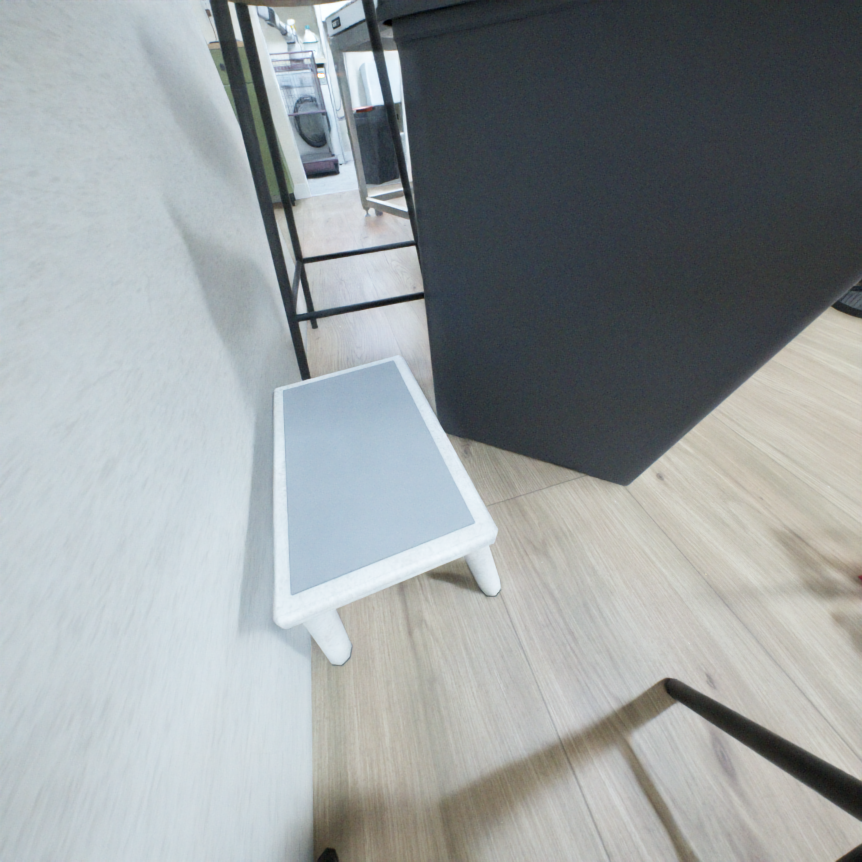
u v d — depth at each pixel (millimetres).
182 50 528
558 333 363
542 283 327
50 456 159
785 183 209
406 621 414
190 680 206
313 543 269
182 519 238
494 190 282
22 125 193
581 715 339
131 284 251
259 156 432
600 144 232
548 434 507
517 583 436
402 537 267
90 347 199
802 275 239
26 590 135
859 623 376
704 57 186
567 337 362
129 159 294
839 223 212
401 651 392
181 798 179
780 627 379
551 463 570
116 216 255
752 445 564
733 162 212
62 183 211
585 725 334
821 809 285
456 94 245
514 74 224
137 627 180
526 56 215
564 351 378
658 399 373
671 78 197
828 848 271
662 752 316
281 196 676
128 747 158
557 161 249
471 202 298
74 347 188
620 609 405
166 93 417
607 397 402
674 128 211
